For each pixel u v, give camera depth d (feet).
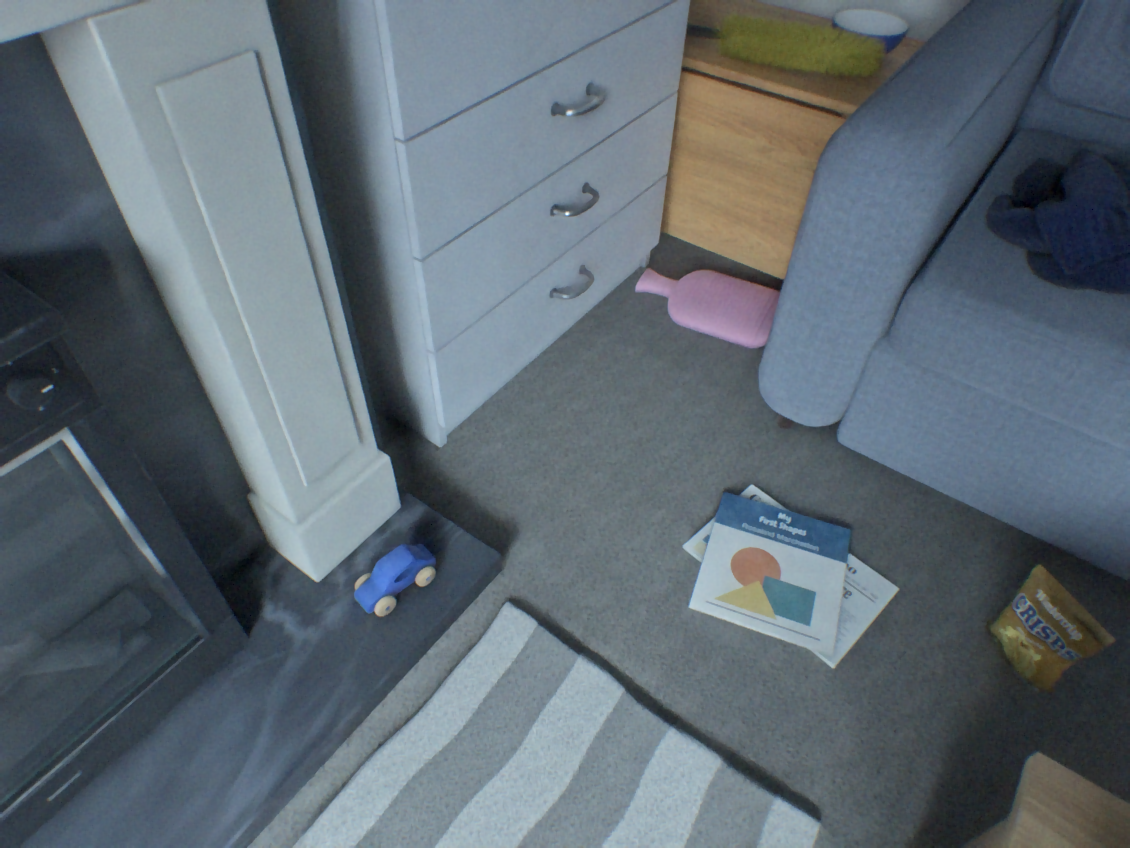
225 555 3.604
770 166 5.123
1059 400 3.254
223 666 3.401
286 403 2.986
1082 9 4.037
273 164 2.442
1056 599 3.347
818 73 4.838
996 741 3.386
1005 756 3.341
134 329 2.682
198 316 2.600
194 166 2.223
